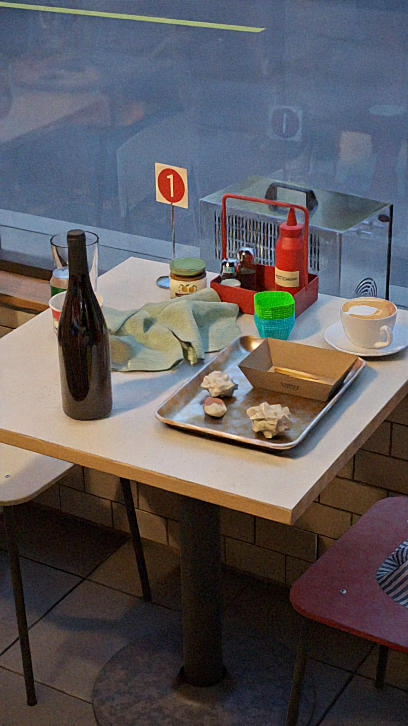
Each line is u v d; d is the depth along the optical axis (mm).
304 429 1945
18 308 2883
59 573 2879
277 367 2110
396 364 2140
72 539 2999
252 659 2570
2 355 2201
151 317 2273
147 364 2136
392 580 2048
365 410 1998
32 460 2438
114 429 1960
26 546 2977
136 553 2723
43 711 2474
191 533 2294
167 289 2445
